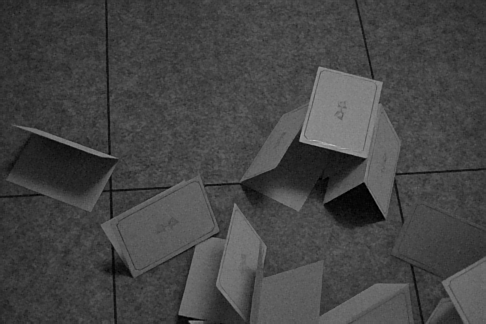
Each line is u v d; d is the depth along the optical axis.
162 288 0.951
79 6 1.137
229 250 0.908
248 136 1.050
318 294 0.902
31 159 1.021
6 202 0.993
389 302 0.894
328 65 1.106
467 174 1.037
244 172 1.025
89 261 0.962
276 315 0.918
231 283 0.898
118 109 1.061
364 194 1.018
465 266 0.956
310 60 1.109
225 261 0.896
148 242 0.947
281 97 1.079
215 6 1.146
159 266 0.963
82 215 0.989
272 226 0.993
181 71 1.092
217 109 1.067
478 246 0.943
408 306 0.910
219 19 1.135
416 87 1.096
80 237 0.976
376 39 1.130
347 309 0.914
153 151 1.034
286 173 1.027
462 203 1.017
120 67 1.091
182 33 1.121
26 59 1.092
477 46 1.133
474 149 1.054
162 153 1.033
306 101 1.078
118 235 0.929
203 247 0.973
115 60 1.096
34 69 1.085
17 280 0.947
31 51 1.099
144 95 1.072
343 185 0.988
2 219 0.982
